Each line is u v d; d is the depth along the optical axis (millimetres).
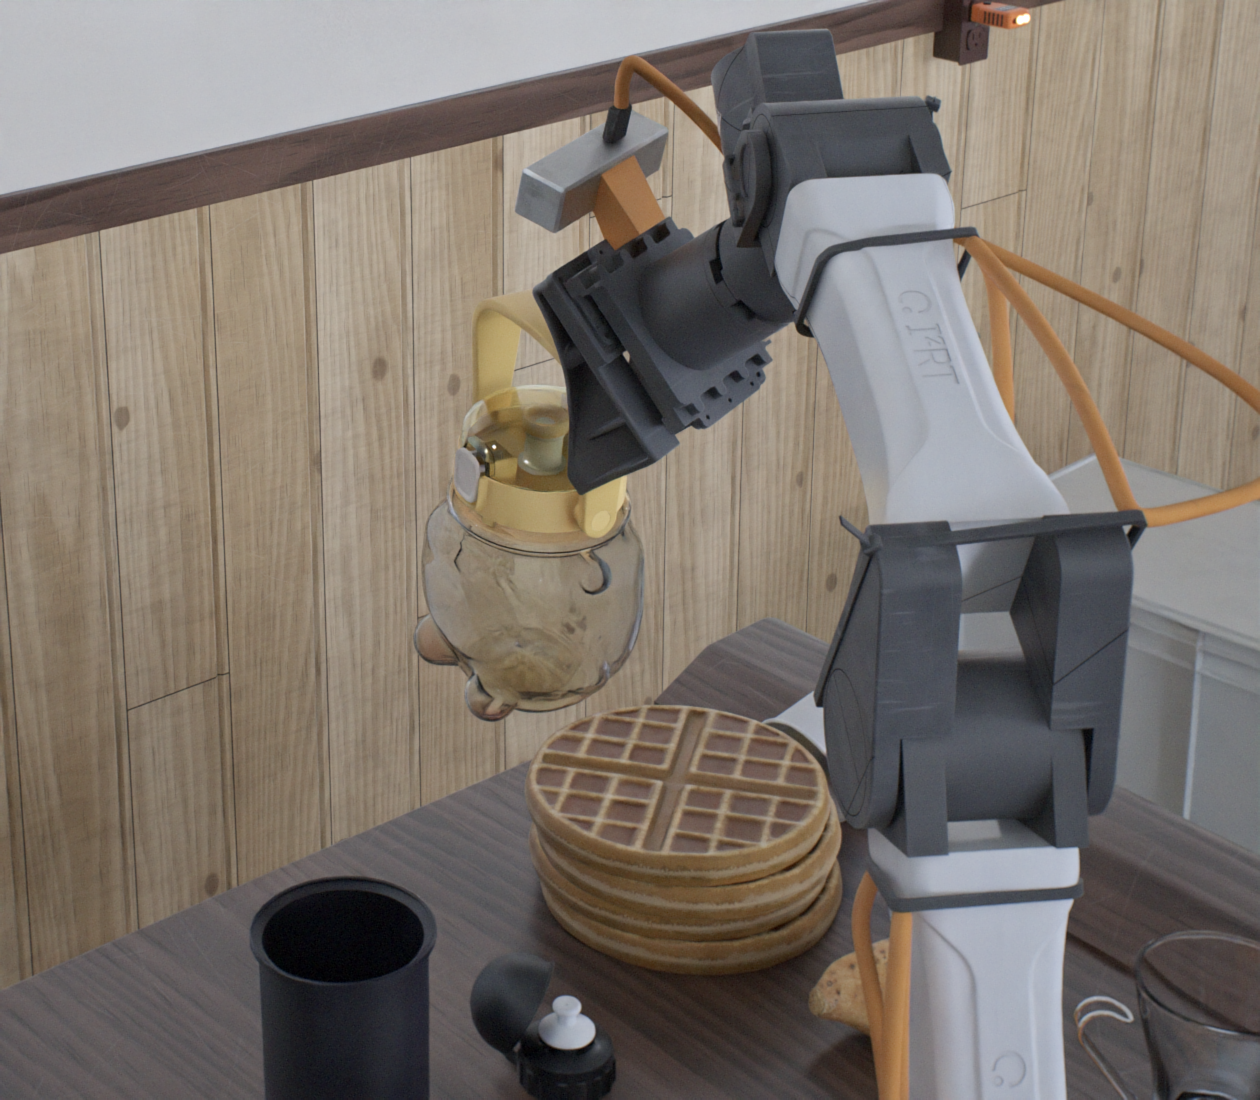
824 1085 1329
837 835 1457
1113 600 887
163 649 2863
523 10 2943
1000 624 3442
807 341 3417
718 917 1403
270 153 2752
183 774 2931
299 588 2966
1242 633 3168
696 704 1686
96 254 2663
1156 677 3279
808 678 1674
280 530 2924
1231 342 4051
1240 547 3411
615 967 1427
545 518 1261
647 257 1187
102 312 2687
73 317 2666
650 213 1180
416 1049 1202
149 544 2810
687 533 3369
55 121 2589
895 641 884
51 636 2760
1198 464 4087
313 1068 1186
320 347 2888
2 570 2697
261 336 2830
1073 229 3718
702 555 3400
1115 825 1503
